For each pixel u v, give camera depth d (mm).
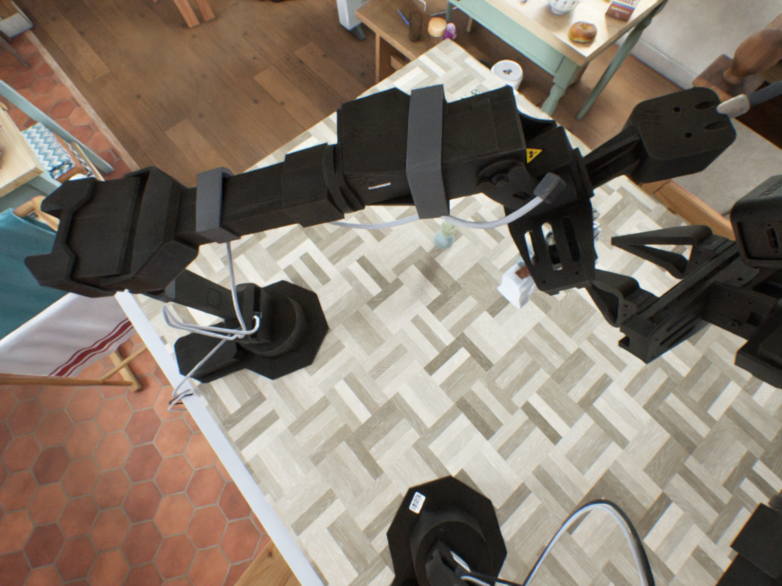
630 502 585
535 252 278
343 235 743
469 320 685
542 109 1424
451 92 871
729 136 182
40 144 1445
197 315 686
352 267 719
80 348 1111
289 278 711
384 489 590
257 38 2192
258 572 933
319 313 678
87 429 1458
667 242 296
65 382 1181
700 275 257
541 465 603
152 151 1912
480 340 672
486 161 174
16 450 1431
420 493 580
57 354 1060
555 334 676
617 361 660
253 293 533
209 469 1412
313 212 212
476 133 172
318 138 824
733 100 183
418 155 178
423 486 584
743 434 619
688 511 581
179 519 1355
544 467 602
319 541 566
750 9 1658
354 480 594
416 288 705
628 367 657
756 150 2620
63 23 2233
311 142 820
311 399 636
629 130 205
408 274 715
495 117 175
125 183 259
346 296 699
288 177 209
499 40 2194
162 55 2143
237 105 2018
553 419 627
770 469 601
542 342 671
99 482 1395
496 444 613
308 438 615
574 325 682
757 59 603
